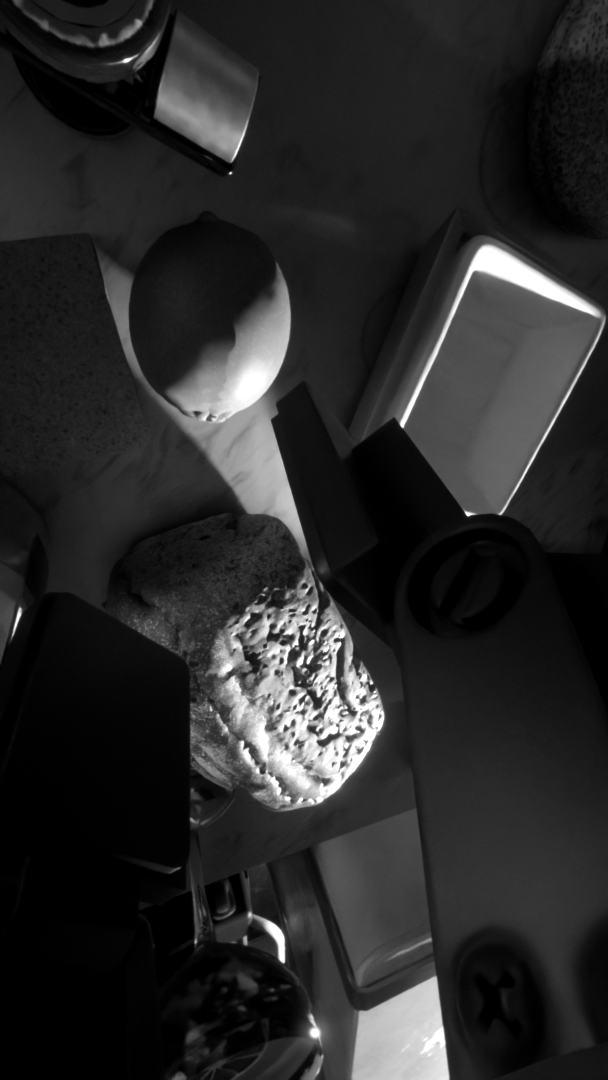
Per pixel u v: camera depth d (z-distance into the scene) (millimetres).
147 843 70
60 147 186
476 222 213
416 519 54
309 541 51
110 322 194
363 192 227
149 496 254
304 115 207
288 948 817
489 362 261
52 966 58
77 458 211
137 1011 60
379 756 416
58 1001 58
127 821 70
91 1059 59
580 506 368
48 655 75
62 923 58
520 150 243
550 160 232
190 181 203
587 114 223
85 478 239
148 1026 60
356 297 246
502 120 235
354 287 244
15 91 176
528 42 225
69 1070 60
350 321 251
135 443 217
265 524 236
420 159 229
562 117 221
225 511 272
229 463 261
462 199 244
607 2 207
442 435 268
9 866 60
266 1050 244
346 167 220
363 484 57
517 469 267
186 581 210
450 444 274
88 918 60
